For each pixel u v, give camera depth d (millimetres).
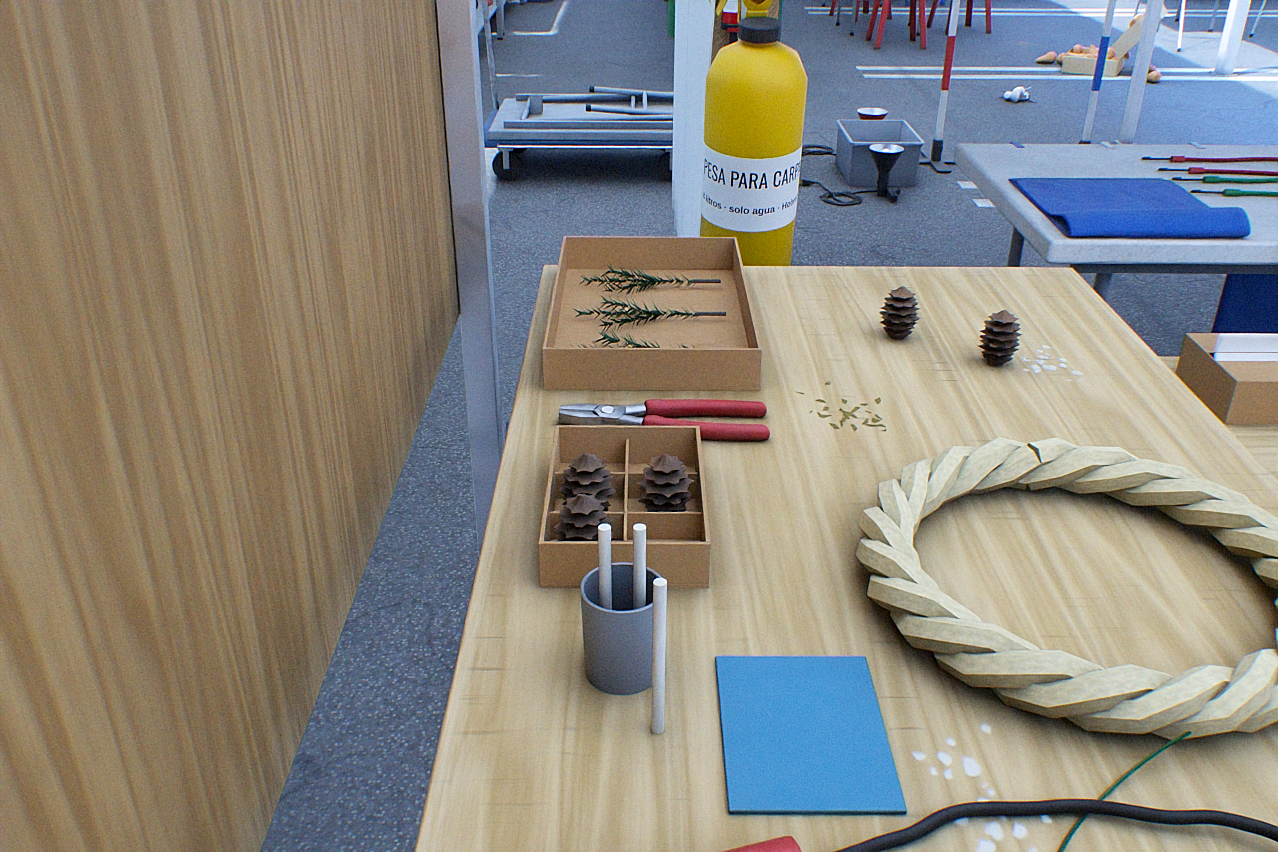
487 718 625
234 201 573
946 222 4171
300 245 685
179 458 506
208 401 540
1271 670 610
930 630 650
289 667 667
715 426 901
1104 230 1723
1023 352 1064
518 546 773
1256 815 567
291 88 666
